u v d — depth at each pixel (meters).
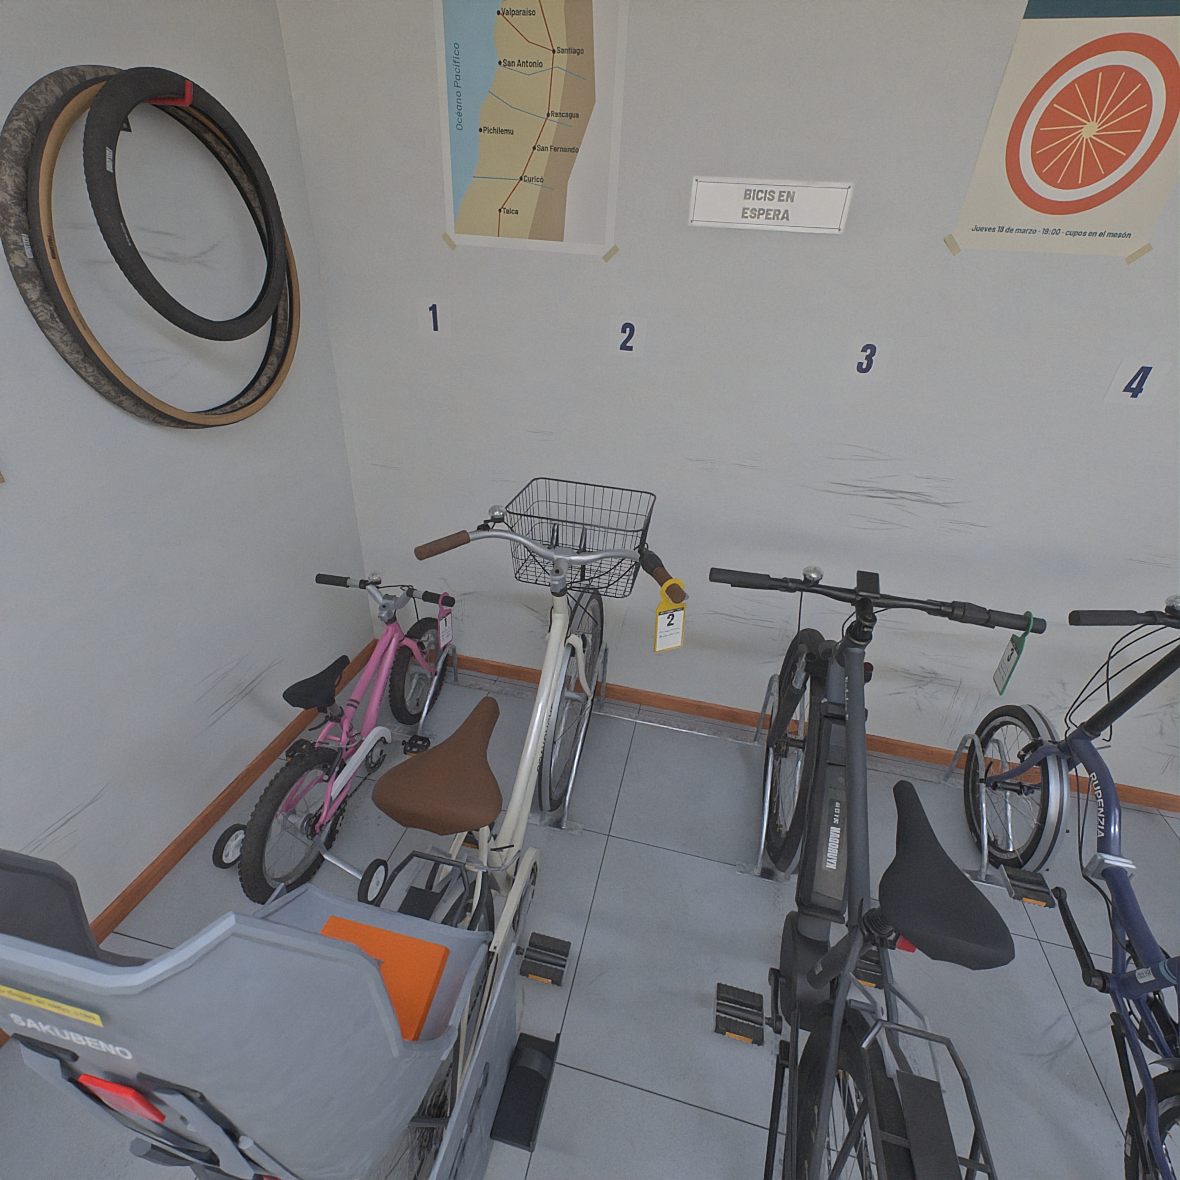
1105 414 1.619
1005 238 1.490
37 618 1.258
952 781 2.166
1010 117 1.389
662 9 1.435
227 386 1.628
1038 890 1.421
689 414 1.855
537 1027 1.415
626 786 2.054
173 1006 0.334
